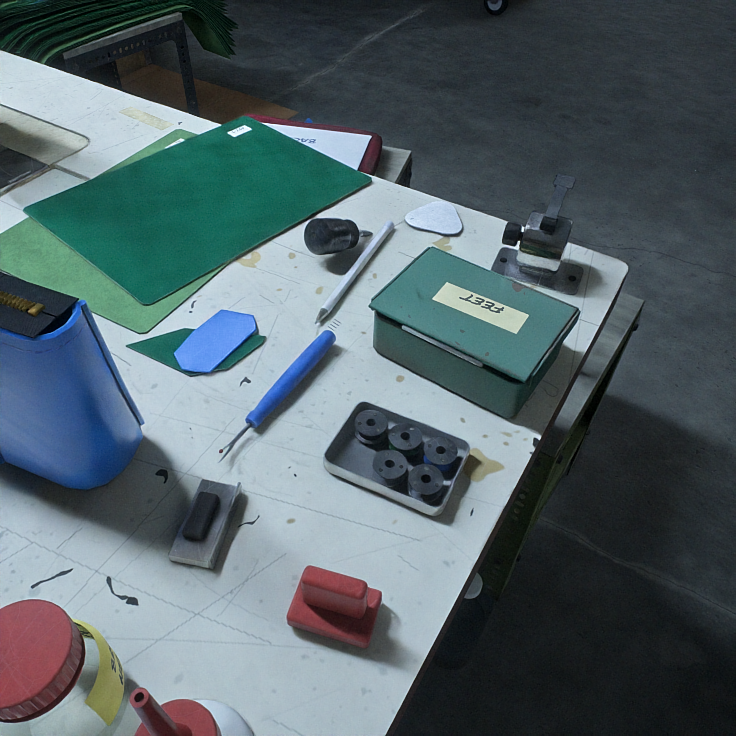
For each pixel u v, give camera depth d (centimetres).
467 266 46.4
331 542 35.9
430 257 47.0
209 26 186.4
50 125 68.3
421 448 40.4
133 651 31.5
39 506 36.9
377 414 40.7
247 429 40.5
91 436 34.3
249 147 65.6
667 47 295.8
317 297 50.3
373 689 30.7
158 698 30.1
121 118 69.9
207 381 43.9
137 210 57.2
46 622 25.3
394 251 54.8
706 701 102.0
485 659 105.4
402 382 44.4
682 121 243.7
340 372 44.9
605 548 119.9
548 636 108.3
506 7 313.7
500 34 300.7
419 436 39.6
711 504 127.2
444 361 42.2
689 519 124.7
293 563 35.0
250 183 60.9
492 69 272.2
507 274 52.7
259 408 41.0
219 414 42.0
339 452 40.0
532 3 332.6
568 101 252.8
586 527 122.8
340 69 267.5
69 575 34.1
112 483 38.1
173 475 38.6
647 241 188.7
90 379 32.4
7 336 29.6
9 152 64.2
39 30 151.3
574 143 229.0
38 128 67.8
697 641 108.5
